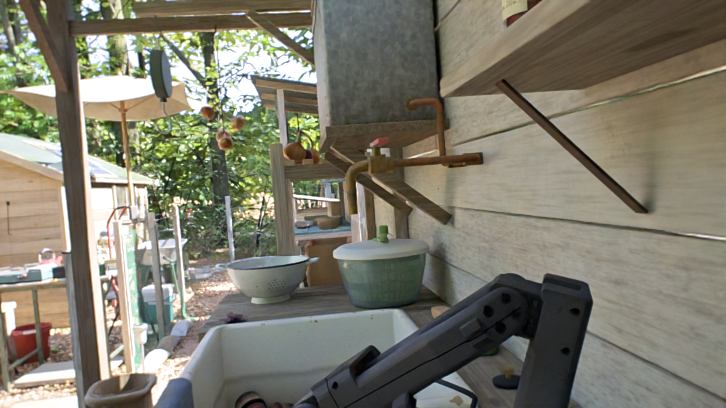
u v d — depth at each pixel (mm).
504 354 1021
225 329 1289
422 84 1356
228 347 1289
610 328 695
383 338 1329
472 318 289
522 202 935
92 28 2737
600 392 730
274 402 1306
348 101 1338
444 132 1397
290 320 1309
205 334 1261
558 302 281
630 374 658
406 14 1345
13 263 5531
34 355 4411
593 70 577
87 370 2772
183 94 4609
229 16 2806
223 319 1400
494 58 500
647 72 584
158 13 1853
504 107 986
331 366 1317
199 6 1862
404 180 1980
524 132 904
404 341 340
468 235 1261
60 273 2791
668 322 582
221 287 7407
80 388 2824
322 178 2814
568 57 500
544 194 848
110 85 4655
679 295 562
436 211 1362
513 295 290
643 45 474
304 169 1924
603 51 486
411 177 1852
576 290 293
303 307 1551
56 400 3508
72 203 2734
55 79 2647
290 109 5646
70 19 2742
